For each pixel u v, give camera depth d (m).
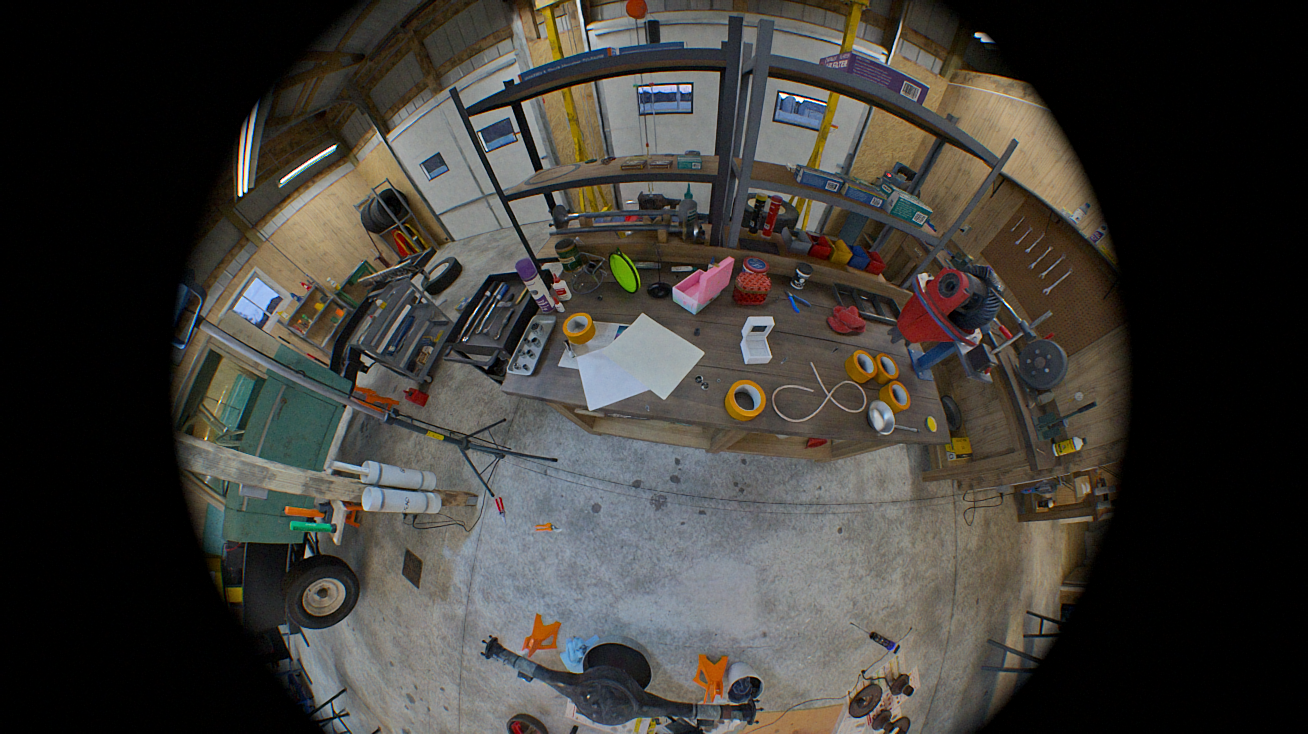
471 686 0.640
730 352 0.724
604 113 1.710
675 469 1.388
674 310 0.821
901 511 1.039
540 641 0.804
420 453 1.517
